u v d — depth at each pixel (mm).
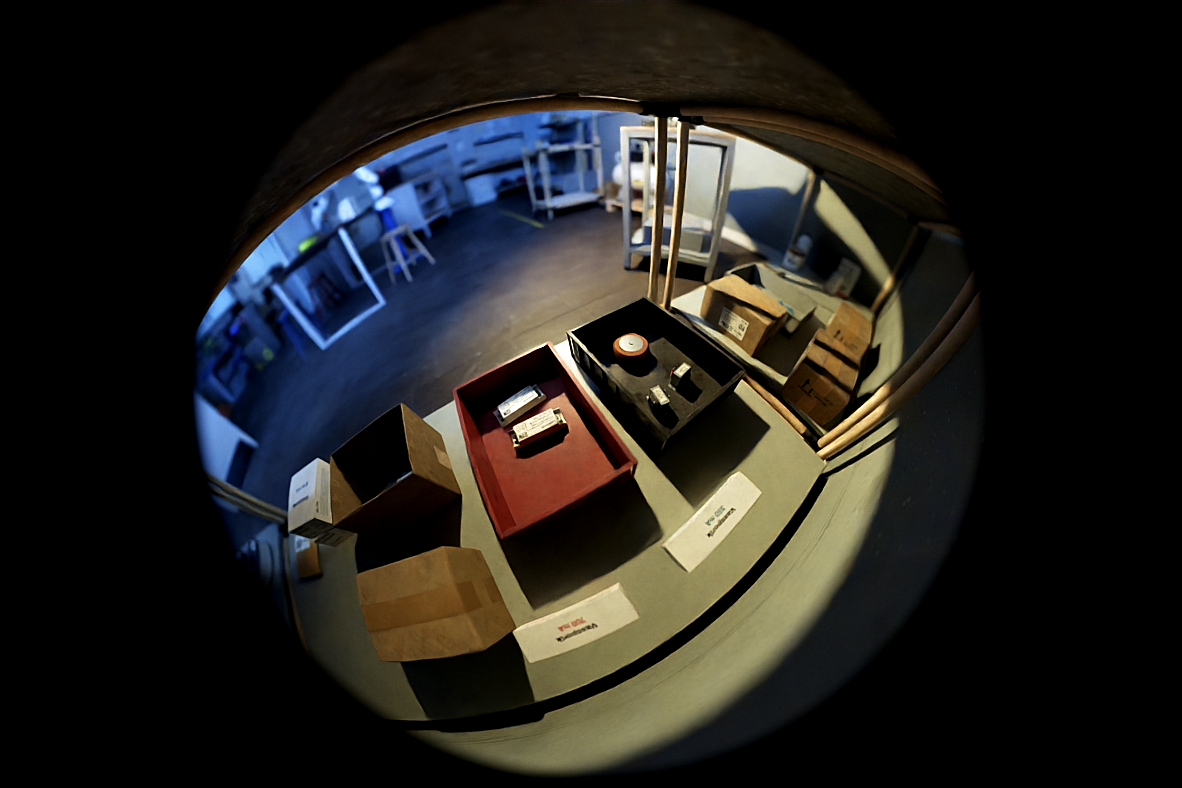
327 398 872
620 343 599
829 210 796
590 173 2144
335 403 842
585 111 1722
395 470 460
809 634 108
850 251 818
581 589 327
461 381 846
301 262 961
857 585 109
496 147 3243
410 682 156
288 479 561
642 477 446
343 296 1918
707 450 465
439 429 541
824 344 504
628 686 202
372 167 2131
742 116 205
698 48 69
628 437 501
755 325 594
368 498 382
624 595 286
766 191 1079
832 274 827
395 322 1206
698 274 1195
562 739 97
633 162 1606
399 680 150
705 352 544
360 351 1082
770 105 157
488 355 917
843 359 466
